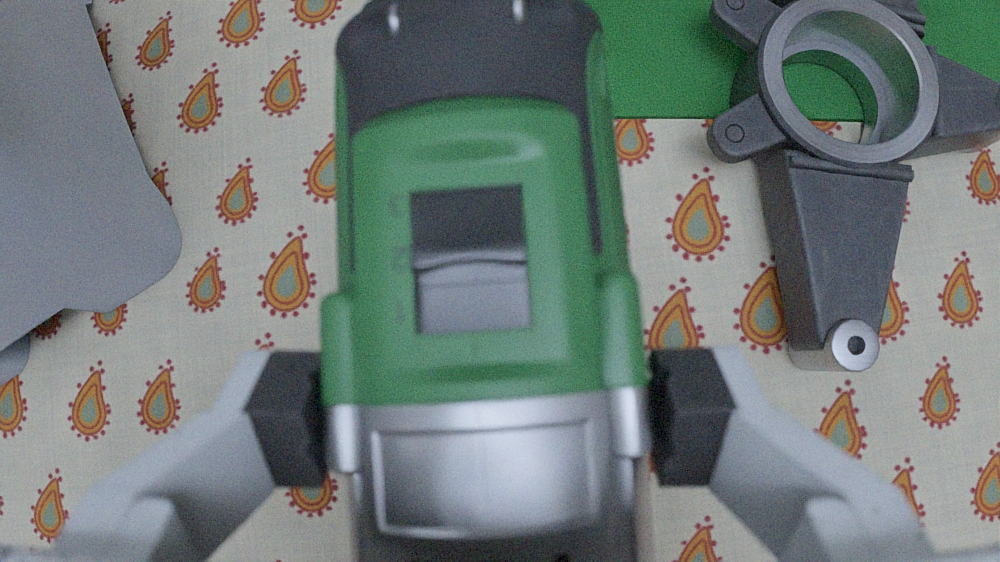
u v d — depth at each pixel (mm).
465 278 86
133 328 326
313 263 323
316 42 345
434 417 81
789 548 70
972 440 280
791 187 265
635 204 315
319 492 303
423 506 80
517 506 79
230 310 323
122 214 269
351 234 97
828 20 280
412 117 88
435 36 93
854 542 62
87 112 278
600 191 97
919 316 293
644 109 318
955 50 310
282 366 93
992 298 291
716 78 318
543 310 84
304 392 88
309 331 317
